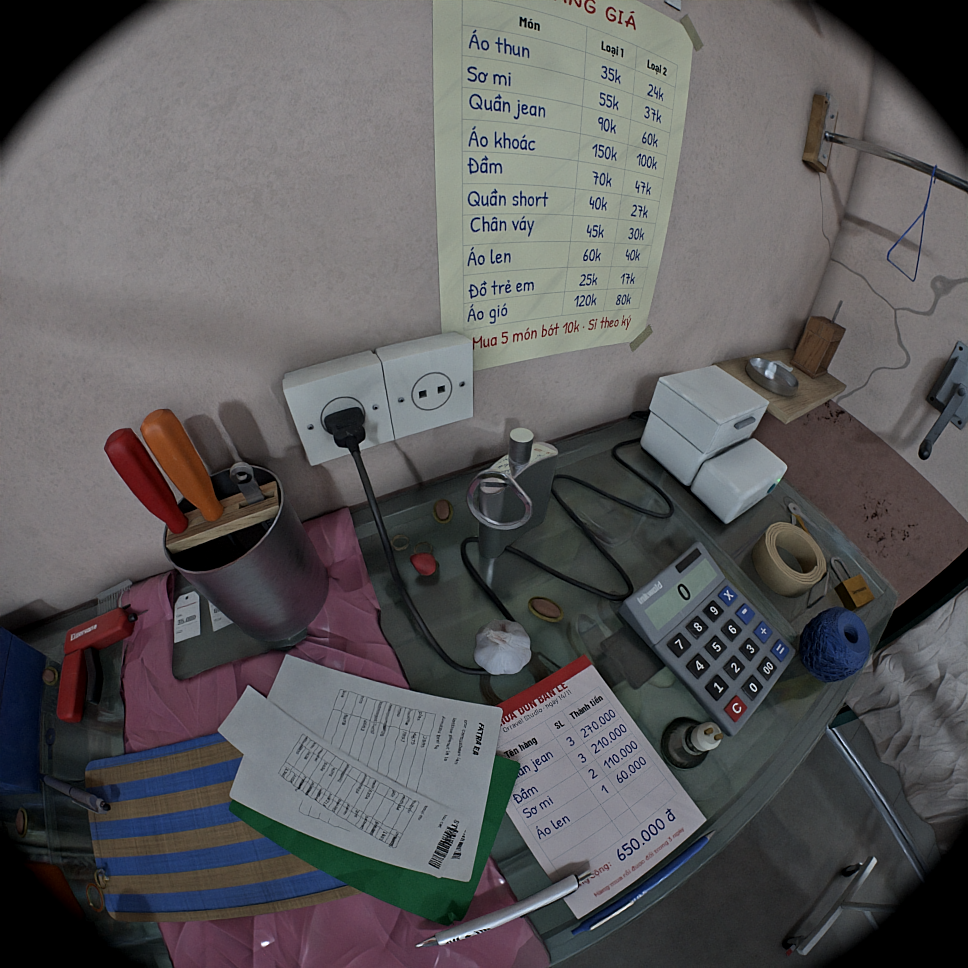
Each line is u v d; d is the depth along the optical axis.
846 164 0.371
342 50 0.141
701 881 0.639
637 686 0.459
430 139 0.217
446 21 0.145
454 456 0.472
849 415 0.665
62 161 0.093
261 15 0.096
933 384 0.437
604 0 0.147
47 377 0.177
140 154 0.127
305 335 0.288
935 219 0.287
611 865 0.187
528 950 0.145
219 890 0.150
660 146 0.281
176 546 0.245
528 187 0.277
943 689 0.430
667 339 0.504
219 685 0.282
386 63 0.160
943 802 0.321
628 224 0.342
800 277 0.554
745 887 0.586
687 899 0.606
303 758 0.245
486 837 0.211
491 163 0.249
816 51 0.184
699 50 0.195
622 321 0.441
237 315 0.247
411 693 0.294
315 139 0.184
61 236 0.127
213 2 0.072
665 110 0.249
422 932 0.155
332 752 0.251
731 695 0.269
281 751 0.246
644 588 0.340
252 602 0.269
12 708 0.167
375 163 0.216
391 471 0.441
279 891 0.162
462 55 0.171
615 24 0.168
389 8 0.125
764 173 0.344
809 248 0.503
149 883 0.132
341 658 0.315
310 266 0.251
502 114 0.219
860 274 0.509
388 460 0.427
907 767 0.491
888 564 0.630
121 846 0.146
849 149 0.344
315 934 0.142
